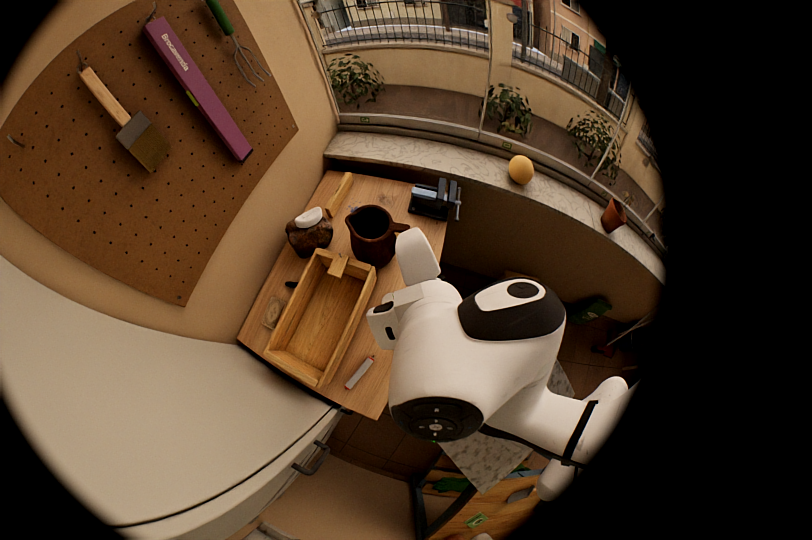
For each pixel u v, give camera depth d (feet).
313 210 2.054
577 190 1.104
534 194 1.405
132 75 0.584
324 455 0.850
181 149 1.088
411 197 2.061
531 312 0.284
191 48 0.798
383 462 2.592
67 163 0.450
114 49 0.382
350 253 2.127
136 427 0.328
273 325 1.982
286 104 1.763
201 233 1.422
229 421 0.740
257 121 1.555
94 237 0.707
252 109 1.462
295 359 1.637
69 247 0.557
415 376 0.362
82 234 0.631
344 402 1.447
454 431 0.252
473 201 2.342
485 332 0.349
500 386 0.244
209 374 1.120
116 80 0.514
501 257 2.886
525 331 0.276
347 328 1.437
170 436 0.410
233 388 1.118
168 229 1.170
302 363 1.605
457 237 3.207
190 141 1.124
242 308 2.113
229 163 1.467
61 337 0.329
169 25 0.524
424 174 2.473
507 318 0.323
